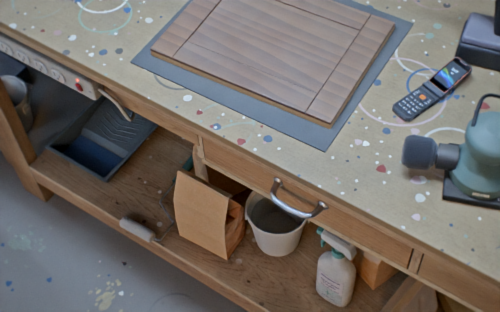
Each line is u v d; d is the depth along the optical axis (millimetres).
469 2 1461
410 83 1339
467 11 1446
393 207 1180
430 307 1657
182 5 1482
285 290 1859
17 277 2127
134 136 2143
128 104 1469
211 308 2050
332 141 1261
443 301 1814
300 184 1238
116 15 1469
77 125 2160
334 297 1795
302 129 1278
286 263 1904
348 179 1215
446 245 1137
